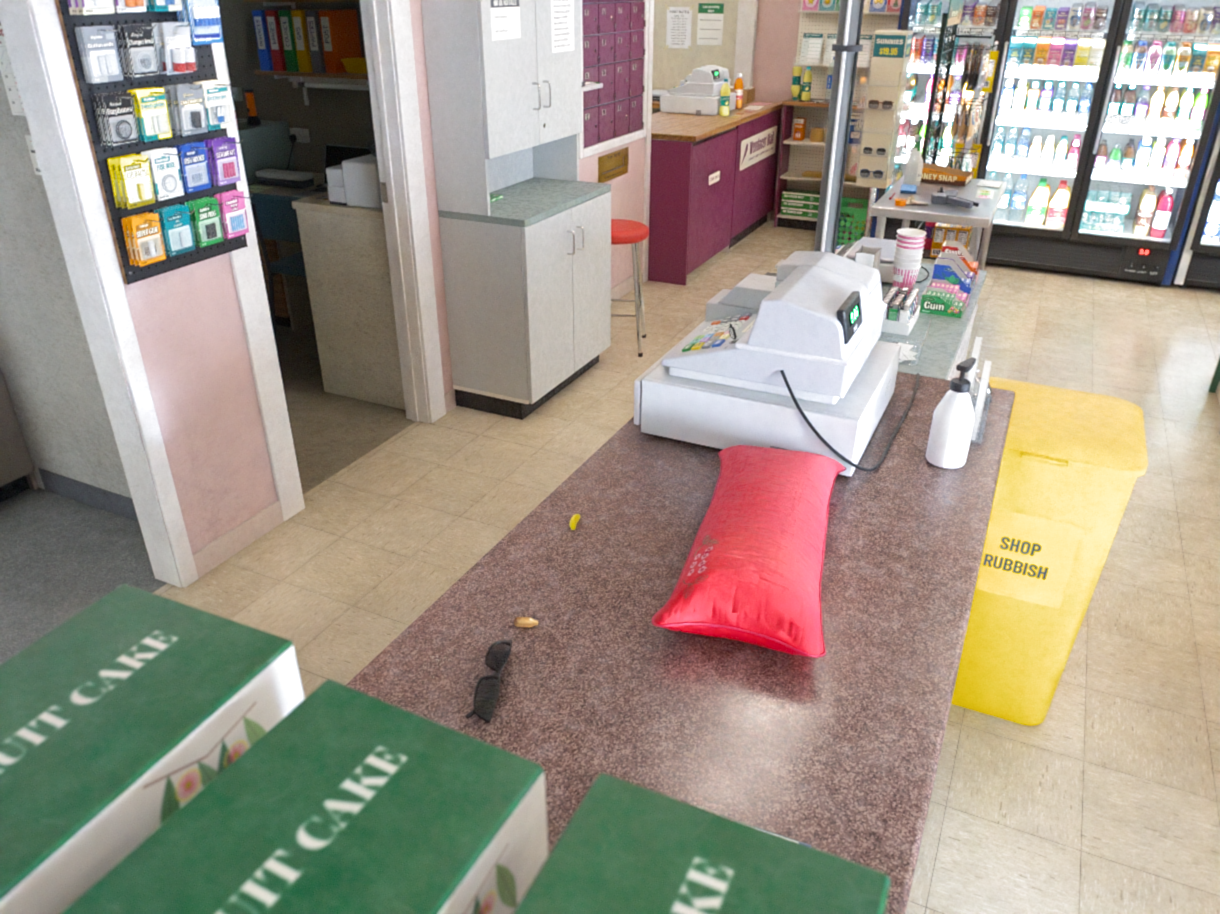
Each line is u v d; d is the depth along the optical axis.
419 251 3.675
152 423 2.685
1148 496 3.449
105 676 0.335
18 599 2.873
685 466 1.632
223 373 2.908
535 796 0.296
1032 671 2.297
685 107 6.239
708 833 0.274
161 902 0.252
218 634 0.357
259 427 3.101
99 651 0.347
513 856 0.290
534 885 0.258
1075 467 1.998
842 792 0.977
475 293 3.849
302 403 4.207
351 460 3.709
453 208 3.713
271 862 0.264
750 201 6.697
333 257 3.942
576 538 1.423
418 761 0.299
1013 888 1.955
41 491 3.484
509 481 3.555
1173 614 2.804
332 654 2.644
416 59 3.431
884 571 1.343
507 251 3.687
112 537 3.196
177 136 2.548
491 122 3.500
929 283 2.689
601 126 4.893
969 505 1.511
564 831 0.276
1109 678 2.547
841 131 1.940
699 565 1.214
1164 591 2.910
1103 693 2.494
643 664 1.162
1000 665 2.331
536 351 3.905
